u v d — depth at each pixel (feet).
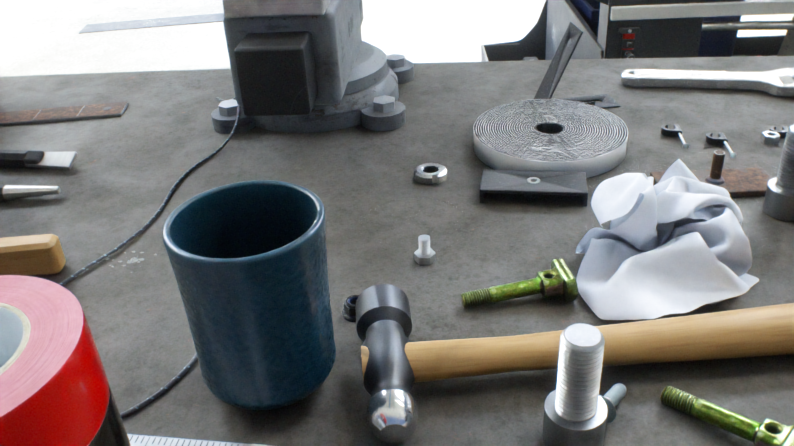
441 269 1.684
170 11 14.019
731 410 1.280
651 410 1.291
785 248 1.684
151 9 14.226
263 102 1.978
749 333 1.342
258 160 2.201
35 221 1.962
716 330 1.346
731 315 1.372
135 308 1.616
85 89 2.794
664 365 1.384
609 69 2.692
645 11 5.151
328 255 1.755
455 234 1.805
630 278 1.530
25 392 0.743
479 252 1.734
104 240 1.862
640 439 1.237
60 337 0.816
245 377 1.245
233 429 1.303
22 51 12.428
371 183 2.045
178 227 1.255
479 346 1.346
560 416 1.201
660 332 1.349
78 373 0.803
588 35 5.718
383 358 1.309
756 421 1.202
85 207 2.013
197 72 2.884
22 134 2.463
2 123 2.529
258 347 1.212
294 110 1.983
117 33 12.985
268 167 2.159
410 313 1.462
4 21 14.157
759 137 2.169
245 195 1.338
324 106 2.328
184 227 1.275
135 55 11.873
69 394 0.787
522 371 1.391
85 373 0.819
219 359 1.240
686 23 5.221
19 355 0.794
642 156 2.102
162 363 1.459
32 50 12.440
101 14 14.137
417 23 12.520
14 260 1.705
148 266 1.753
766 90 2.431
